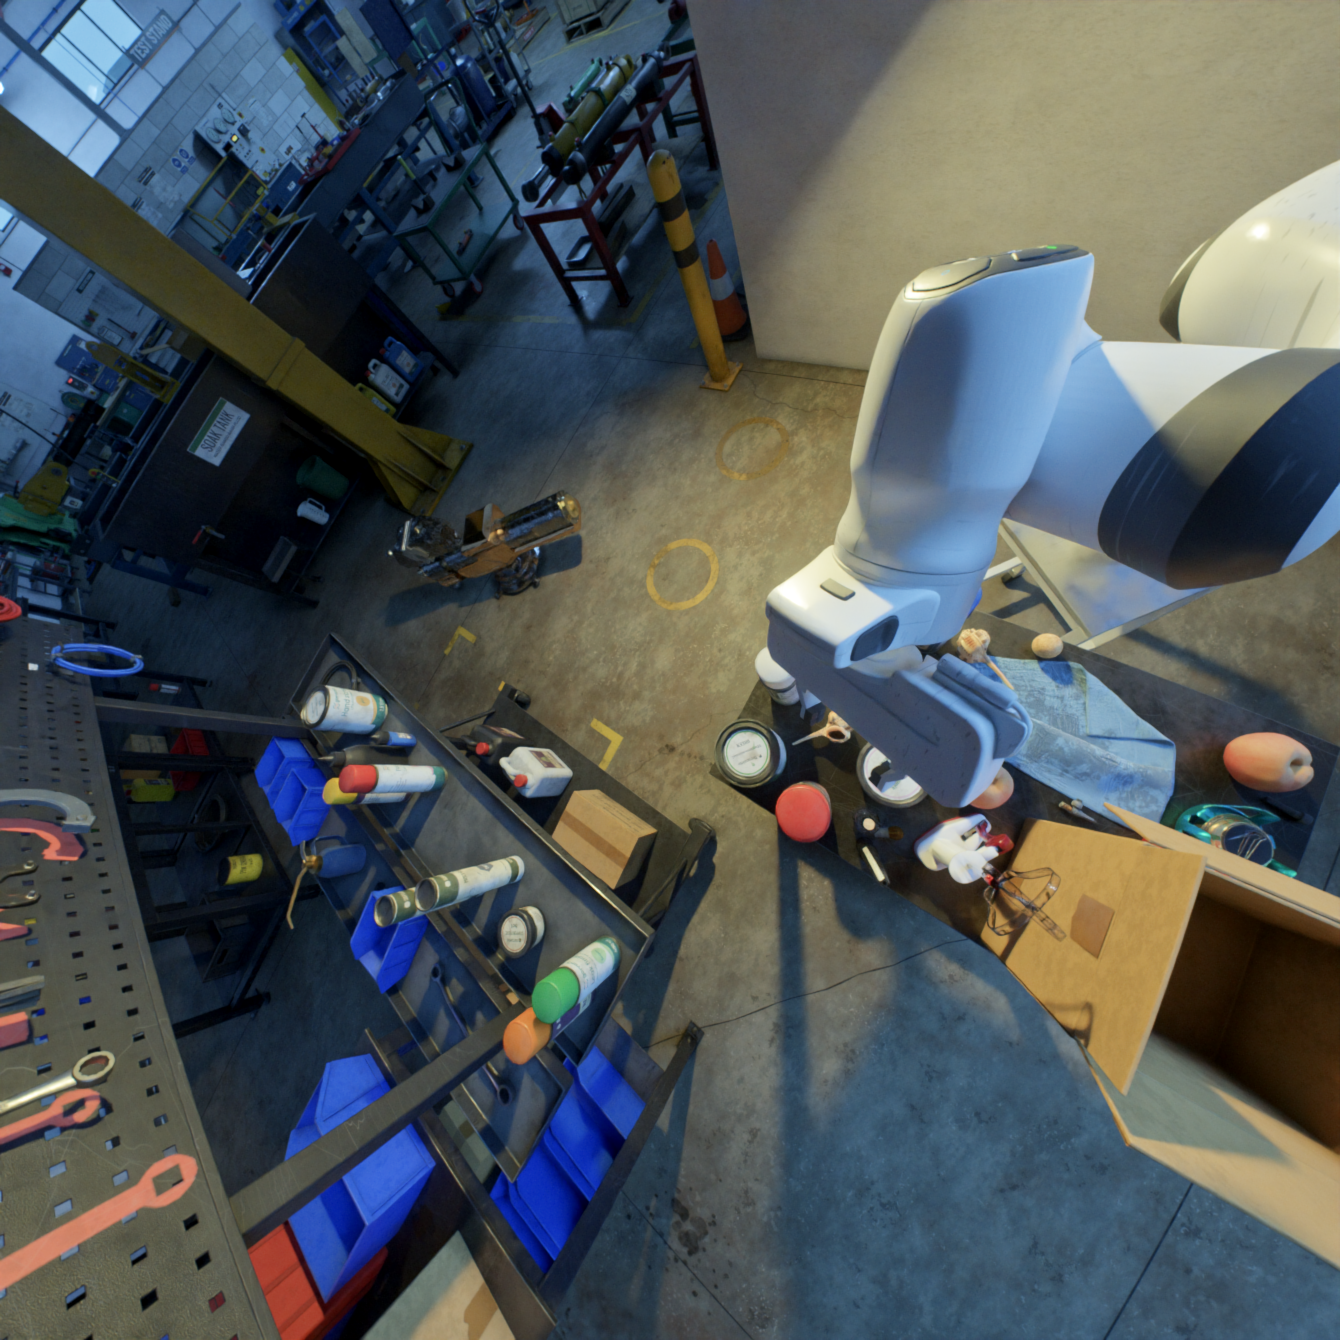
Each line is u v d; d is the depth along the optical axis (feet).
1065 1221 3.324
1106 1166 3.332
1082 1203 3.318
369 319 9.901
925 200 4.131
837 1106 4.213
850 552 0.753
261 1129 6.964
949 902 1.976
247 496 9.464
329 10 23.985
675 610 6.562
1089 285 0.463
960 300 0.482
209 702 11.702
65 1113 1.135
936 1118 3.890
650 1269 4.372
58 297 16.291
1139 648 4.274
